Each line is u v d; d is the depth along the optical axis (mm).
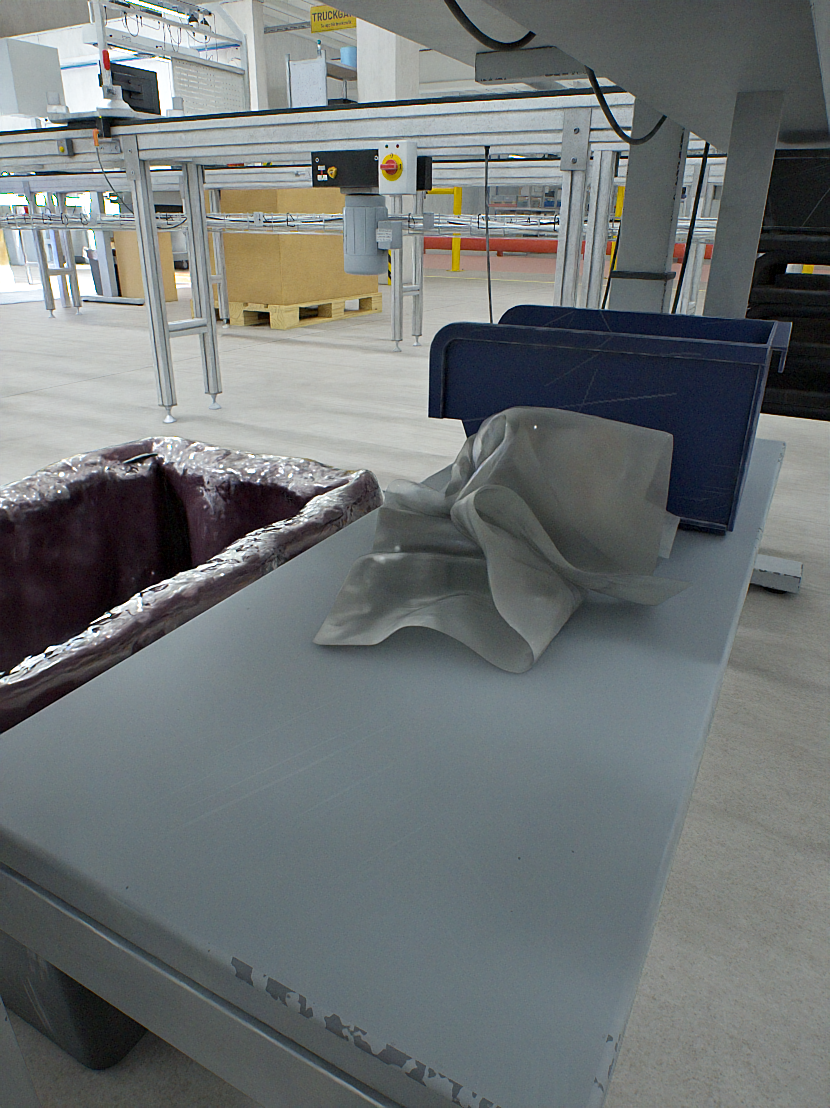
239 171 3972
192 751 295
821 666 1167
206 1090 586
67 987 540
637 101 1209
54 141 2307
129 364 3504
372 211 1932
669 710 324
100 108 2125
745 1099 583
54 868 244
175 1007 233
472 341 532
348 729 309
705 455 489
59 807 266
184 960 222
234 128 1986
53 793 272
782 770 943
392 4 1015
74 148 2271
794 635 1255
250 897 232
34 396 2863
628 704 328
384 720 315
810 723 1032
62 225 2886
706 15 410
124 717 315
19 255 10780
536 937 220
